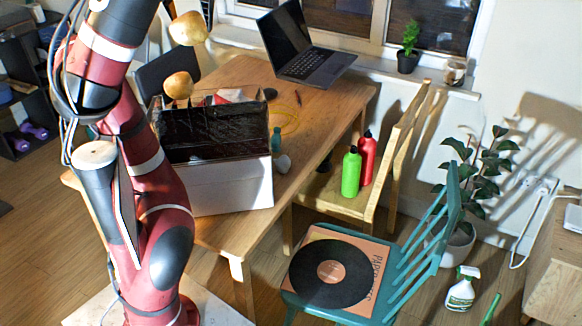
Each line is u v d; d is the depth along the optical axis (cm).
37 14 260.6
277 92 186.1
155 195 103.9
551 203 192.7
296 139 163.4
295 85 195.5
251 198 130.5
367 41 206.3
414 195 227.5
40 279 205.5
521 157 186.9
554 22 152.4
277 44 172.8
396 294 137.5
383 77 192.0
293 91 191.4
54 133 296.0
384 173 155.9
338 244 160.9
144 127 98.9
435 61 194.1
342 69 176.1
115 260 94.8
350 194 179.7
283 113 176.9
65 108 71.9
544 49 158.8
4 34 241.9
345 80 198.8
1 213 236.4
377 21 196.4
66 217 236.7
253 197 130.4
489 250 216.9
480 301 194.5
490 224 214.4
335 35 212.4
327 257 156.3
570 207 166.8
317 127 169.5
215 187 125.2
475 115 185.9
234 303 194.5
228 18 235.7
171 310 107.6
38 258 215.2
